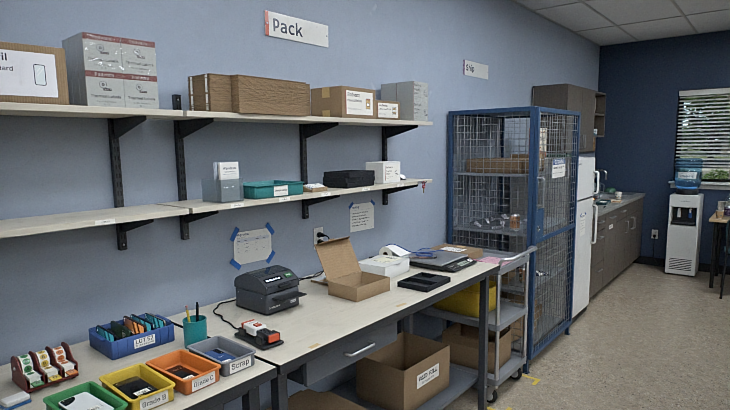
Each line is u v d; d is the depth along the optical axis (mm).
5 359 1598
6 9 1534
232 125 2198
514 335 3626
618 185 6463
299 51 2469
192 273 2097
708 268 5936
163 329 1716
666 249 5868
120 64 1572
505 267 2919
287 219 2487
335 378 2859
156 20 1900
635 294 5127
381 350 2808
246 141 2262
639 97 6201
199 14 2036
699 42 5754
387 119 2647
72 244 1728
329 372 1773
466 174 3576
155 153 1935
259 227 2355
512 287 3506
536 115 3185
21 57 1353
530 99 4778
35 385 1372
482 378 2842
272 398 1641
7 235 1343
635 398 3066
